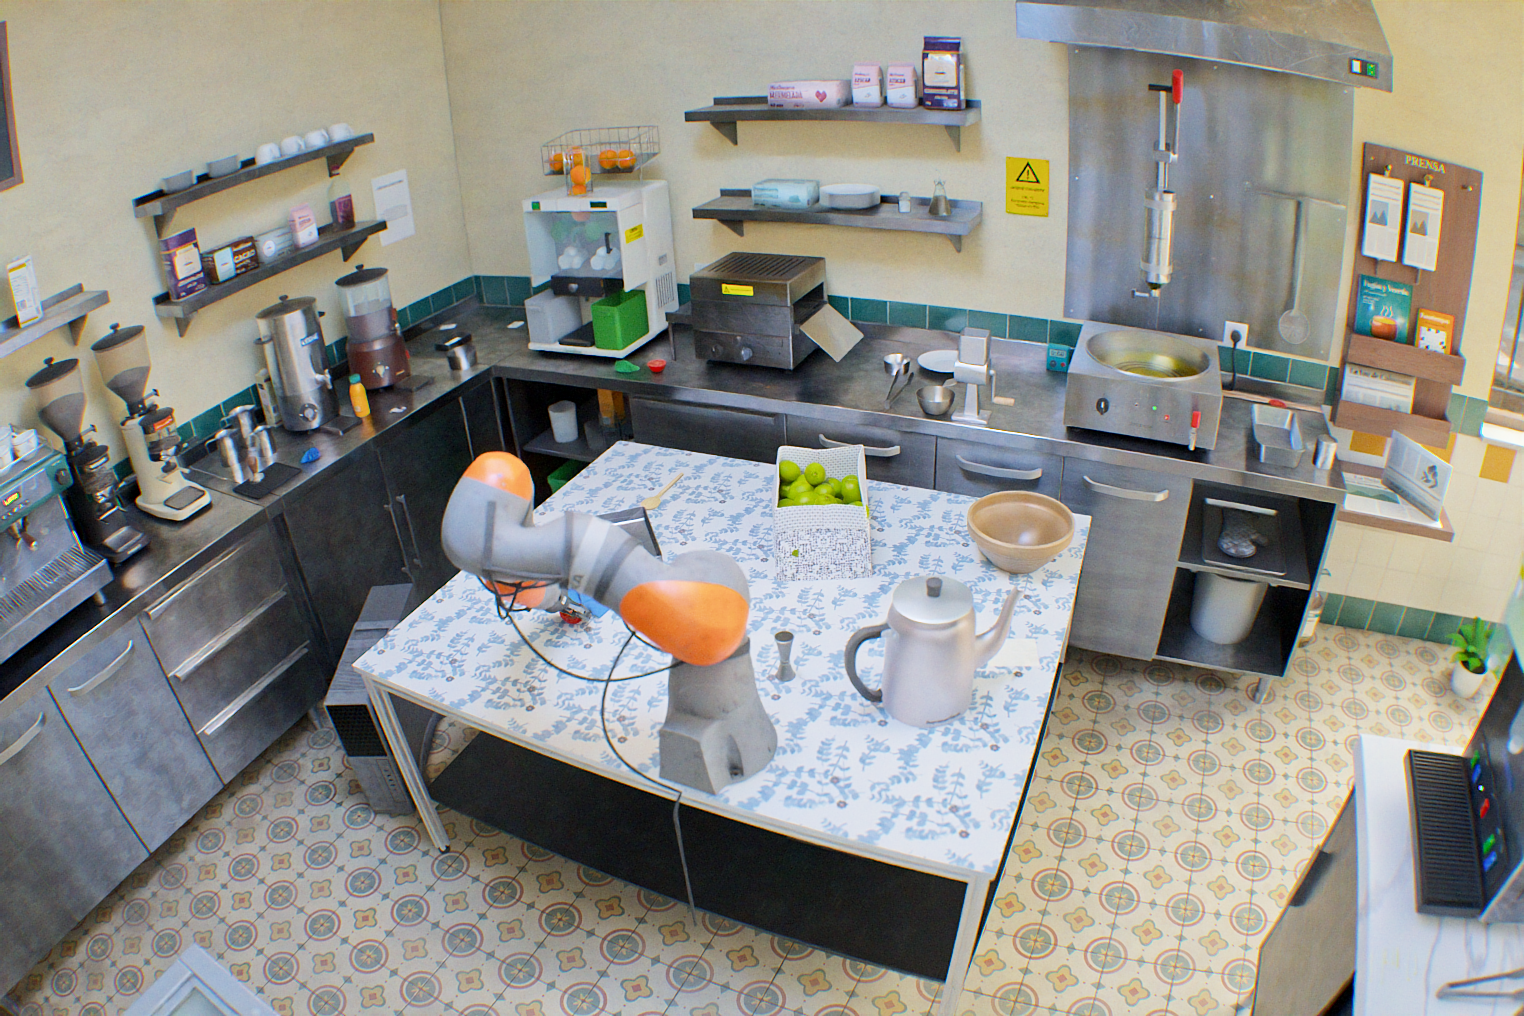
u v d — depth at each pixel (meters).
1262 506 2.820
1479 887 0.932
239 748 2.488
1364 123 2.150
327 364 2.869
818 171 3.135
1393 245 2.224
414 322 3.790
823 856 2.112
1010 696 1.854
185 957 1.129
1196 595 2.780
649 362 3.175
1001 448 2.646
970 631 1.724
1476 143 1.949
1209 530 2.719
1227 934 1.919
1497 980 0.813
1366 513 2.373
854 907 1.963
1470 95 1.885
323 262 3.250
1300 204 2.388
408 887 2.303
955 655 1.720
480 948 2.123
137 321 2.512
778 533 2.244
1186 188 2.561
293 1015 1.864
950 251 3.063
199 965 1.120
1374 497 2.450
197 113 2.524
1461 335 2.250
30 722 1.756
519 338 3.633
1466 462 2.425
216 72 2.542
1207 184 2.520
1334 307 2.478
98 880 1.943
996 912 2.138
